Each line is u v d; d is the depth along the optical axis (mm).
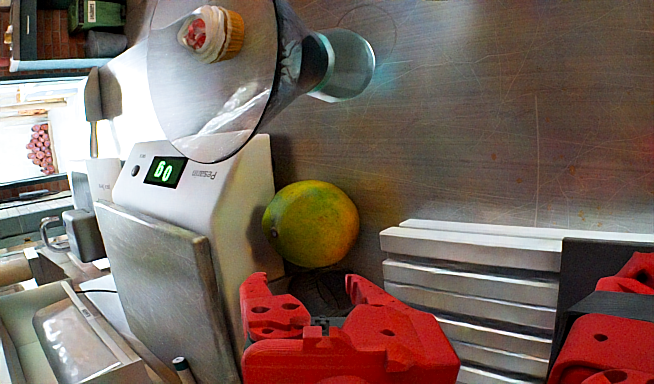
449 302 228
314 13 299
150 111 548
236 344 344
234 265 333
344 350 101
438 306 234
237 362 352
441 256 226
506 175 228
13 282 832
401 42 254
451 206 259
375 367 103
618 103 173
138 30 2546
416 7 239
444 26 230
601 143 185
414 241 237
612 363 74
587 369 79
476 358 222
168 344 413
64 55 2625
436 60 241
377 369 103
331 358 101
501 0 201
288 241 281
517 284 196
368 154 297
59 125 5105
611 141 181
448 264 231
